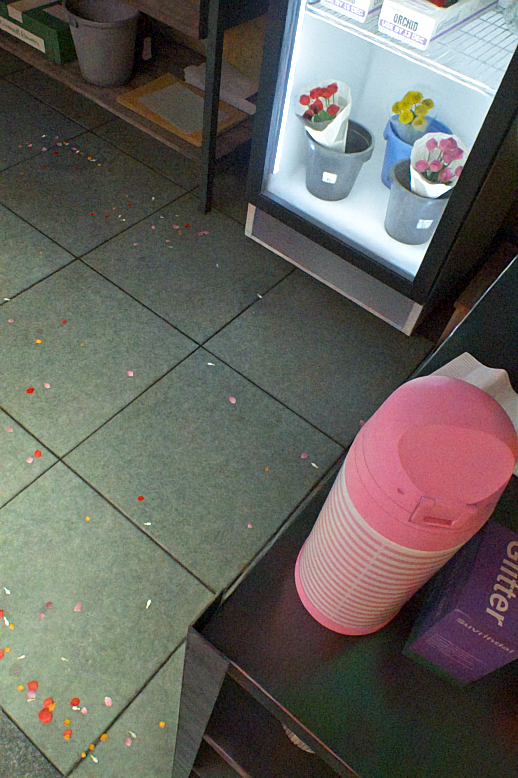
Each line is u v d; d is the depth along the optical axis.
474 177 1.503
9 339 1.828
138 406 1.739
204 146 2.081
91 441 1.653
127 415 1.717
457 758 0.348
